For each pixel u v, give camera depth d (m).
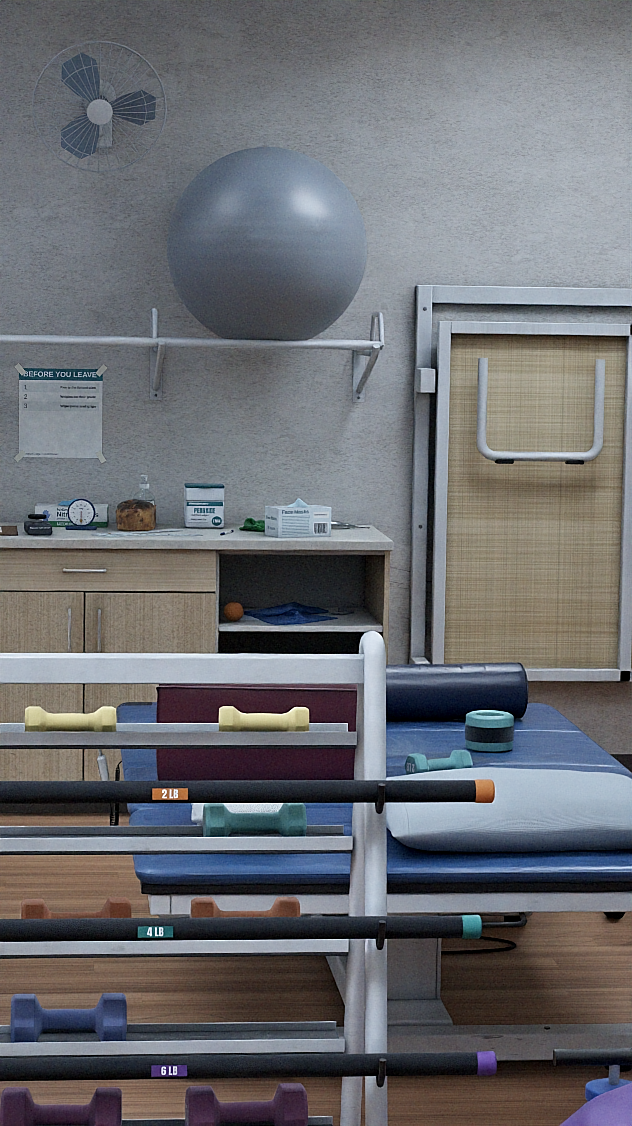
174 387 8.737
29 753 8.245
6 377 8.678
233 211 8.090
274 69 8.659
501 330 8.679
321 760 5.854
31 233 8.637
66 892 7.231
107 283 8.678
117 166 8.641
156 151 8.649
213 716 5.845
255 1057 3.637
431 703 6.789
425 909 5.113
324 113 8.690
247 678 3.755
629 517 8.789
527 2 8.718
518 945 6.715
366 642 3.760
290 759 5.854
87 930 3.620
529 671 8.811
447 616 8.803
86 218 8.649
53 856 7.695
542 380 8.751
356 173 8.722
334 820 5.508
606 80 8.772
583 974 6.434
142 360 8.717
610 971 6.467
